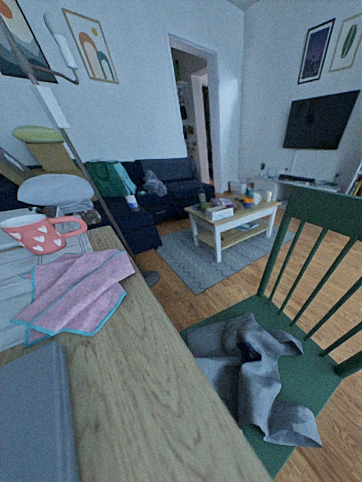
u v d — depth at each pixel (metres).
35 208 0.629
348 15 1.648
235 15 2.240
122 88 1.910
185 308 1.136
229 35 2.311
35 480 0.107
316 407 0.377
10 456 0.115
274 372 0.428
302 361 0.456
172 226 2.236
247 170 3.498
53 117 0.632
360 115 1.897
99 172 1.680
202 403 0.158
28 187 0.920
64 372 0.168
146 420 0.147
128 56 1.817
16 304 0.248
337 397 0.747
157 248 1.739
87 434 0.140
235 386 0.401
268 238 1.978
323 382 0.417
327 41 1.826
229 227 1.417
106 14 1.593
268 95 2.531
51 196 0.983
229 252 1.714
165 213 2.175
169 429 0.143
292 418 0.332
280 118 2.550
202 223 1.454
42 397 0.142
